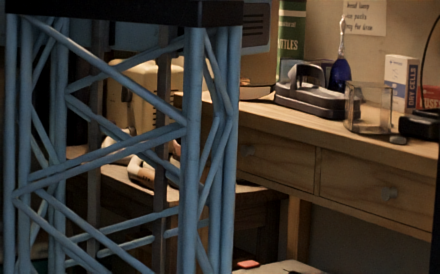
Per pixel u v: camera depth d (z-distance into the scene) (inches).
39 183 51.49
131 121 108.19
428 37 77.05
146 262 105.59
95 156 50.41
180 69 108.38
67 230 109.90
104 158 49.34
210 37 51.64
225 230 51.45
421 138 68.01
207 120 83.06
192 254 47.40
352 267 90.61
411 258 84.20
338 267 92.24
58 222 56.39
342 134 67.80
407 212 64.19
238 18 49.72
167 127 48.15
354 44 89.16
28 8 50.49
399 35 84.33
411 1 82.90
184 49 47.25
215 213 51.39
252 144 78.01
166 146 52.86
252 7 55.47
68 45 49.68
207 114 81.17
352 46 89.39
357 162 68.06
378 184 66.40
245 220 96.00
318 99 75.25
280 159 75.16
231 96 50.53
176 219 90.09
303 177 72.99
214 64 48.10
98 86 54.33
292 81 78.91
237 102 50.71
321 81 80.92
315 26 93.54
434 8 80.72
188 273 47.51
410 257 84.30
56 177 50.89
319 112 74.95
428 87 77.61
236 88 50.49
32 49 52.12
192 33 46.09
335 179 70.04
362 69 88.44
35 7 50.26
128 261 50.05
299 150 73.24
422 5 81.85
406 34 83.62
